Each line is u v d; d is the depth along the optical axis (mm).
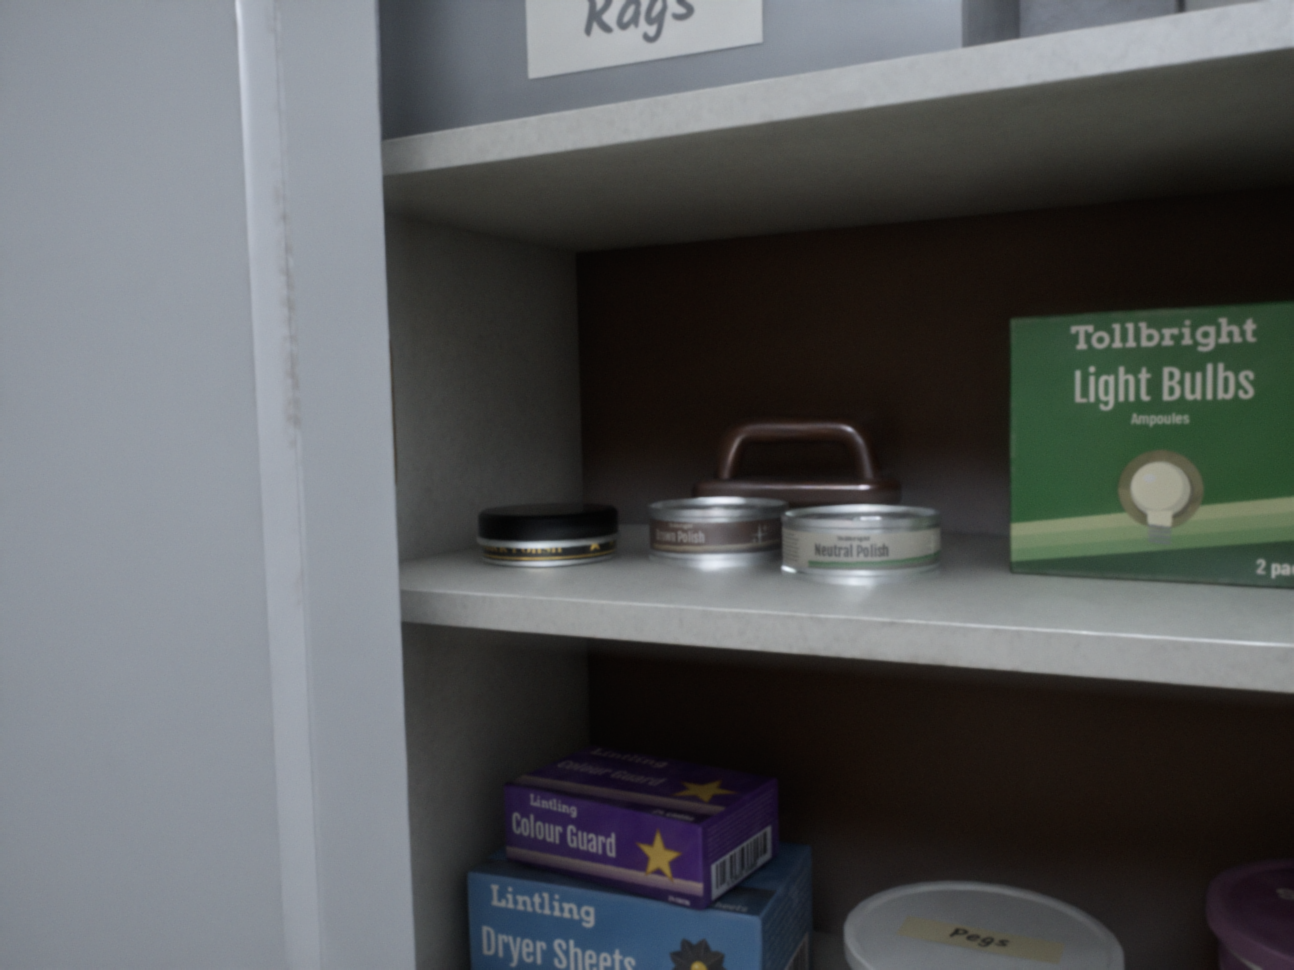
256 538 415
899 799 707
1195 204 608
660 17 488
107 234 359
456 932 667
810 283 706
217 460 399
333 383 437
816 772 731
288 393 418
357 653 451
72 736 350
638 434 768
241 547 409
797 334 713
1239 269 601
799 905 638
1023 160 508
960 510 677
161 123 376
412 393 625
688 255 742
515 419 715
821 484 636
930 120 430
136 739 370
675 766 668
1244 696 617
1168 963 645
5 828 331
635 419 768
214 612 398
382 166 508
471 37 526
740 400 733
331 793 439
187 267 386
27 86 334
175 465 383
